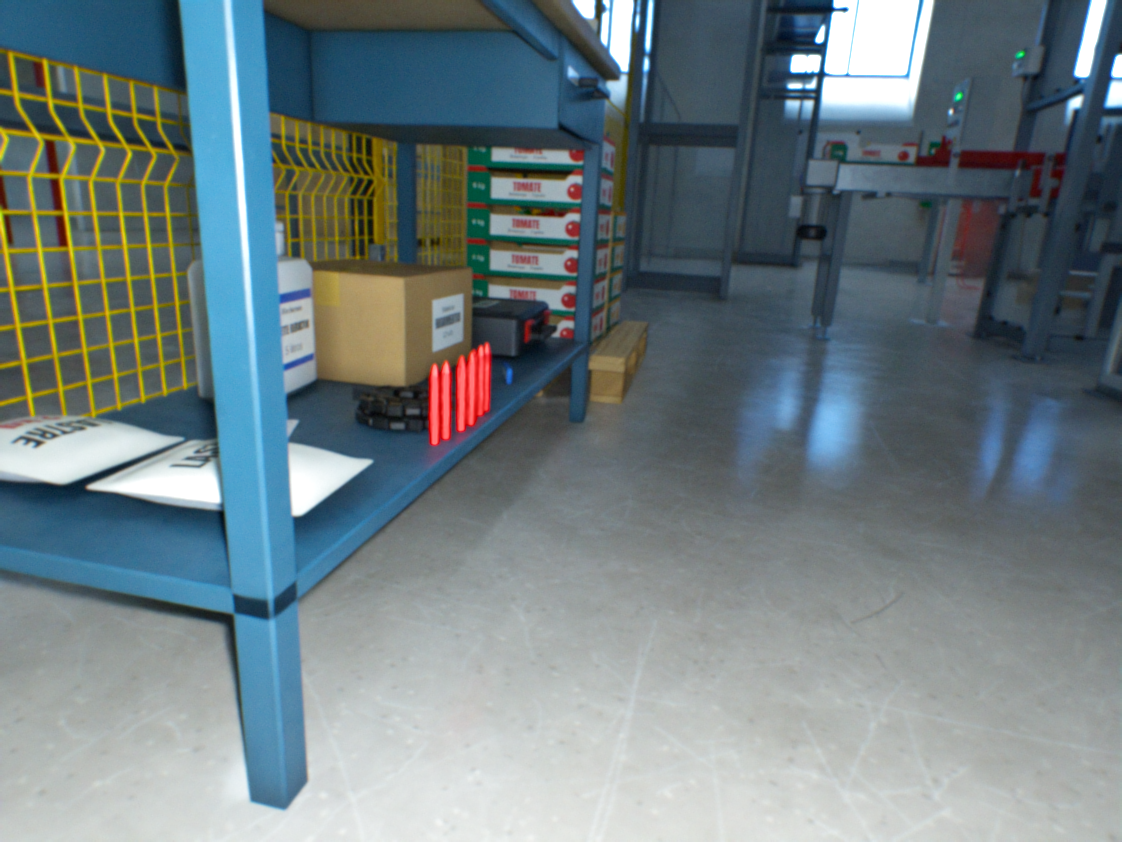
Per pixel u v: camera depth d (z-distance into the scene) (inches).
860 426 81.11
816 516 55.17
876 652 37.79
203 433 39.24
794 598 42.83
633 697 33.22
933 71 377.73
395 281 48.77
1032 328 128.94
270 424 22.37
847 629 39.81
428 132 60.54
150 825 25.15
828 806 27.55
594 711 32.14
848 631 39.62
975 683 35.61
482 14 47.75
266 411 22.09
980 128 158.38
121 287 164.46
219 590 23.90
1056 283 124.85
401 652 35.64
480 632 37.68
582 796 27.40
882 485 62.66
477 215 84.74
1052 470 69.21
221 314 21.06
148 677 32.81
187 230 438.44
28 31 33.70
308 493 29.02
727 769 29.15
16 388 78.29
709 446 70.97
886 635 39.43
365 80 54.86
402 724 30.70
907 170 132.04
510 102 52.81
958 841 26.28
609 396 85.19
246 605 23.78
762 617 40.57
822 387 99.92
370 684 33.15
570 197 81.70
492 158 82.57
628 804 27.15
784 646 37.88
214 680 32.85
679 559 46.98
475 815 26.29
